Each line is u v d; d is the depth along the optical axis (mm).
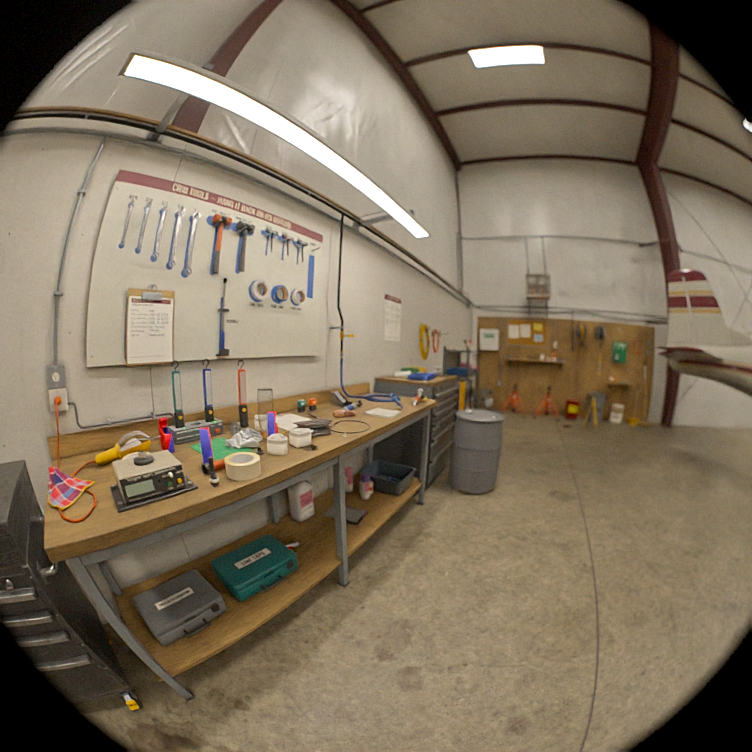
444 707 501
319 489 2001
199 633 613
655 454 2594
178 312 1020
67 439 576
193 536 1094
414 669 727
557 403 5329
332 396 1954
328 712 482
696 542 819
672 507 1380
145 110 641
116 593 581
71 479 437
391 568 1452
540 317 5427
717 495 1129
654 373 4062
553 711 316
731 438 2151
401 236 3459
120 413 820
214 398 1250
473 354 6305
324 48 1557
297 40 1242
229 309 1260
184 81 387
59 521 278
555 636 744
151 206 783
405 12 1513
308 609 1079
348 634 937
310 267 1728
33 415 442
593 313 4743
